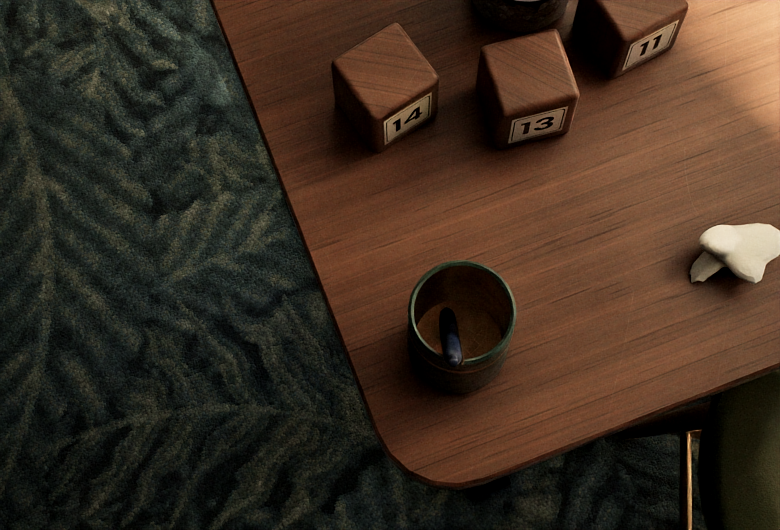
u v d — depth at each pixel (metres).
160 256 2.012
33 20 2.145
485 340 1.029
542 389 1.024
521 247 1.061
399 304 1.047
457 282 0.996
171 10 2.146
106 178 2.055
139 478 1.905
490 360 0.945
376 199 1.076
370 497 1.890
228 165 2.058
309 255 1.063
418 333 0.941
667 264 1.054
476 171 1.082
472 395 1.023
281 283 1.995
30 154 2.070
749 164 1.080
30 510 1.894
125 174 2.056
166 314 1.983
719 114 1.094
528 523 1.875
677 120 1.093
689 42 1.116
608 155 1.085
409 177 1.082
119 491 1.900
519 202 1.073
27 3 2.155
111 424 1.931
